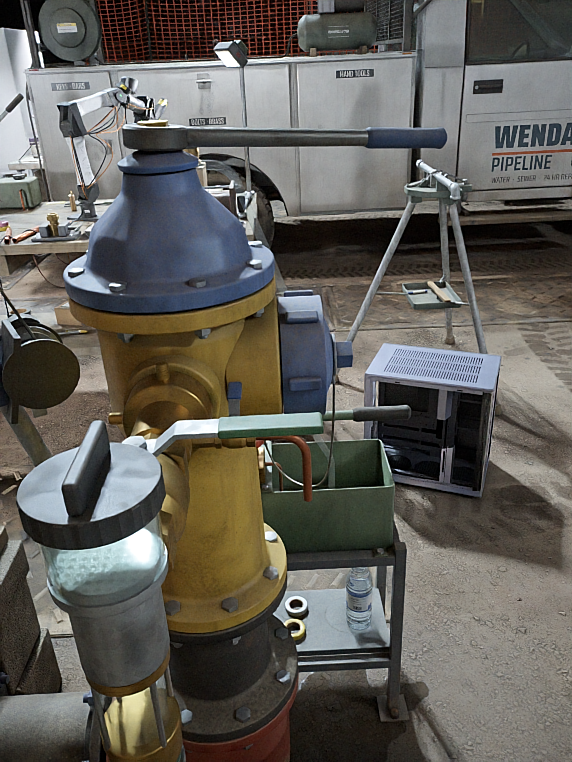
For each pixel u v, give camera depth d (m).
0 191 3.071
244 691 1.158
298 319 0.876
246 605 1.030
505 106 4.269
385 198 4.480
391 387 2.606
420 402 2.502
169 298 0.767
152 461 0.493
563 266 4.789
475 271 4.772
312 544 1.401
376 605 1.663
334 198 4.470
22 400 1.147
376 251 5.366
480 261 4.990
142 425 0.730
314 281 4.721
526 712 1.608
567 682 1.678
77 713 1.284
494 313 3.994
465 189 2.834
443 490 2.395
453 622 1.864
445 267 3.241
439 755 1.519
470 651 1.774
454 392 2.413
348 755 1.527
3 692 1.391
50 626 1.907
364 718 1.609
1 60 4.969
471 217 4.571
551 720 1.586
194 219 0.805
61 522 0.432
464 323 3.870
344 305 4.223
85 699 1.267
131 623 0.498
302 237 5.872
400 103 4.213
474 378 2.263
